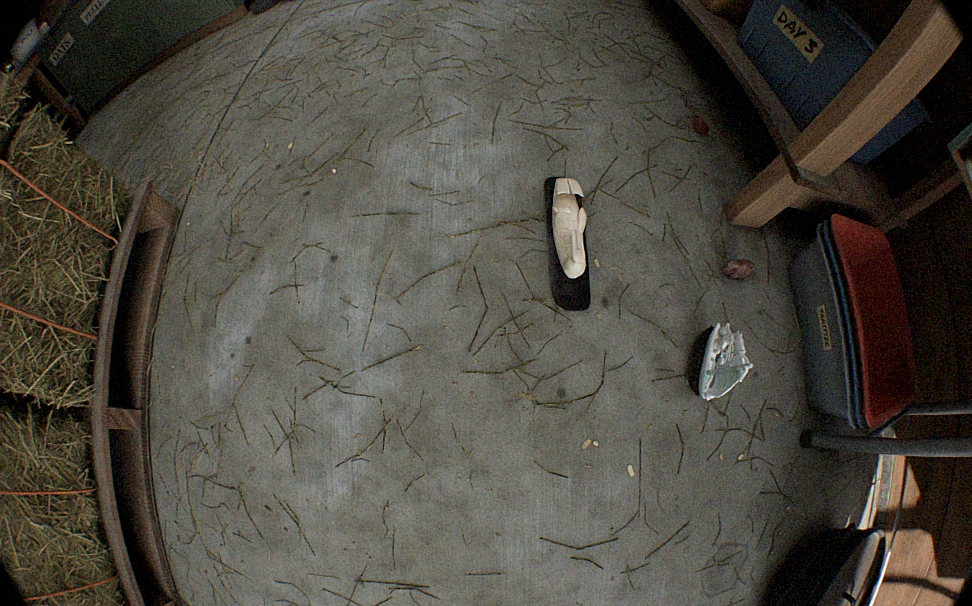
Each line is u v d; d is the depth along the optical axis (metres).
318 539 0.379
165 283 0.470
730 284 0.487
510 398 0.439
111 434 0.383
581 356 0.454
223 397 0.425
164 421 0.405
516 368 0.449
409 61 0.607
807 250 0.427
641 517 0.397
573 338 0.460
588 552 0.384
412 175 0.522
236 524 0.372
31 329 0.147
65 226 0.213
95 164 0.254
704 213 0.520
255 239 0.492
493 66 0.601
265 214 0.504
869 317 0.414
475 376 0.445
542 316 0.467
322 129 0.553
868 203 0.326
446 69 0.597
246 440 0.409
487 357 0.452
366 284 0.474
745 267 0.444
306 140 0.547
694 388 0.425
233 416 0.418
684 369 0.451
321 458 0.411
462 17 0.664
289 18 0.713
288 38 0.668
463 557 0.382
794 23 0.241
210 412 0.417
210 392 0.425
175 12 0.533
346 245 0.489
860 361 0.303
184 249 0.488
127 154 0.582
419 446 0.421
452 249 0.489
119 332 0.441
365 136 0.546
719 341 0.409
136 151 0.580
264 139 0.552
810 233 0.526
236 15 0.738
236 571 0.347
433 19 0.662
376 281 0.475
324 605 0.347
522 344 0.457
